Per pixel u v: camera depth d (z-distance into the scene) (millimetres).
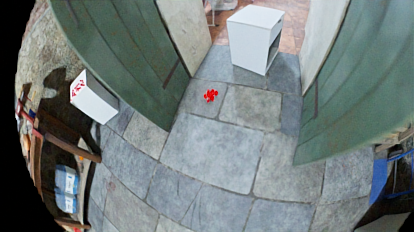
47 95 378
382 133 142
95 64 334
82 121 917
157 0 596
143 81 644
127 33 471
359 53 285
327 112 482
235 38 999
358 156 628
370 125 193
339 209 451
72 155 644
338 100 405
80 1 163
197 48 1211
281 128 875
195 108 1041
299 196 596
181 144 882
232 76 1188
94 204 489
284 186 654
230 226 540
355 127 257
